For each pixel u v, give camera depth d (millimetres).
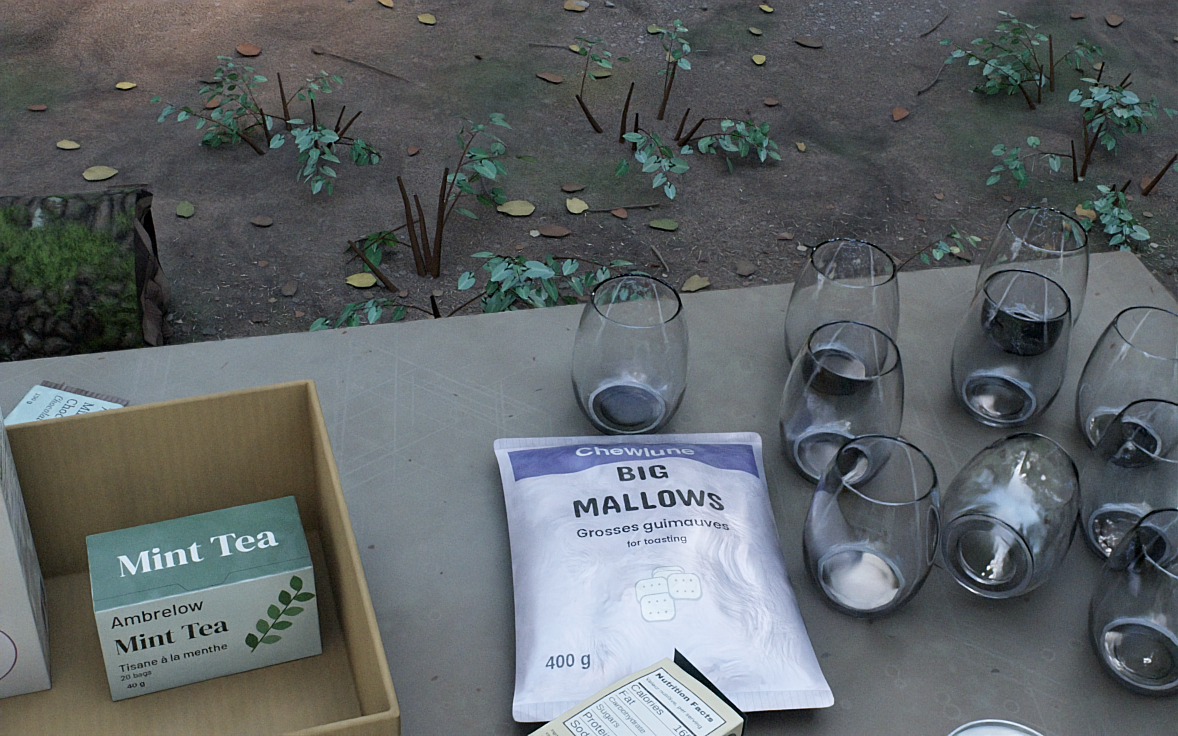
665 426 1115
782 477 1079
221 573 862
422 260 2915
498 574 986
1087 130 3460
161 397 1104
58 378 1113
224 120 3219
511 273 2642
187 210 3037
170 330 2664
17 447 882
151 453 916
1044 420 1150
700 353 1188
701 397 1145
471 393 1131
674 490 985
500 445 1058
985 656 956
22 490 901
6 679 864
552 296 2740
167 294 2748
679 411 1130
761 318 1231
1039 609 992
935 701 925
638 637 898
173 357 1142
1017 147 3299
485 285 2905
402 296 2859
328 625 935
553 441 1065
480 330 1193
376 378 1138
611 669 887
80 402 1077
